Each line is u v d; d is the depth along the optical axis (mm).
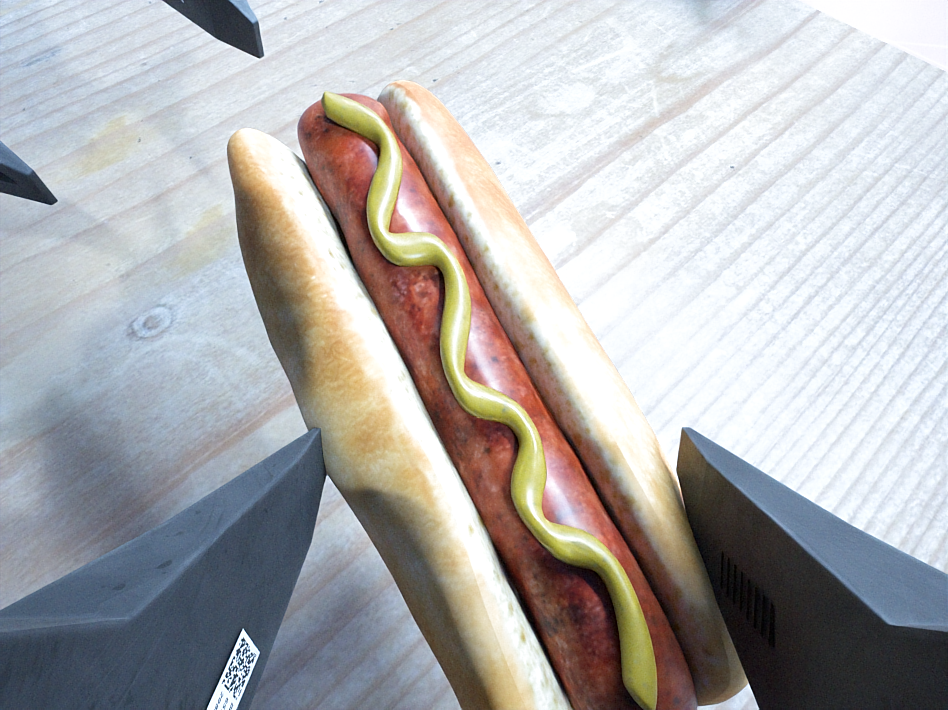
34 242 315
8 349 285
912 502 263
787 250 328
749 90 391
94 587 77
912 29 431
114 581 78
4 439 264
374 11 419
